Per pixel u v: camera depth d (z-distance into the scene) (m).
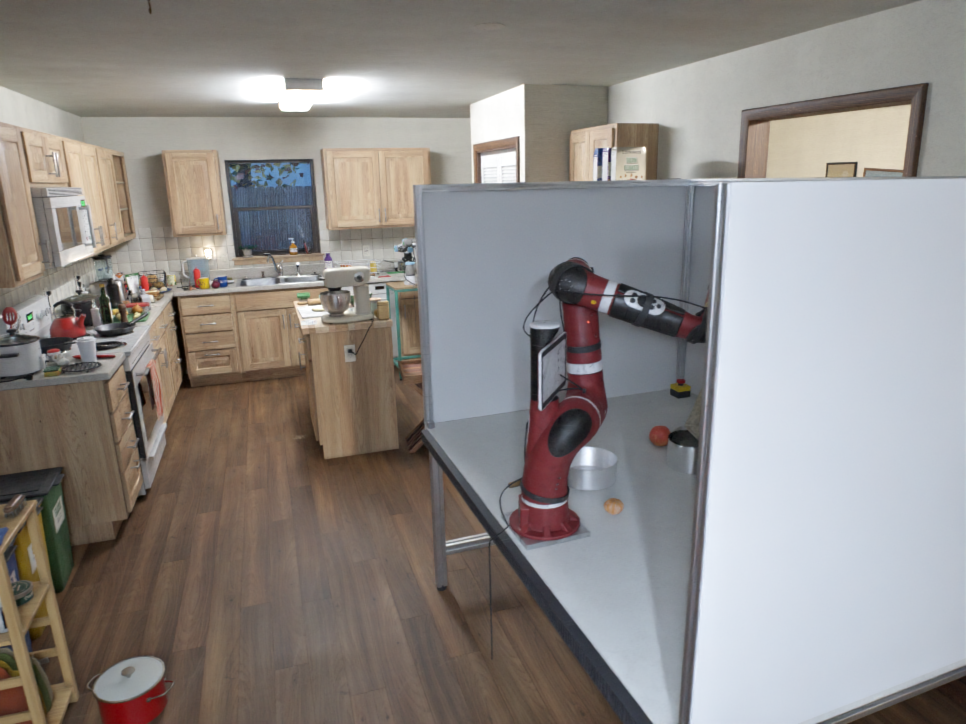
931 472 1.188
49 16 2.417
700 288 3.011
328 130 6.442
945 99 2.411
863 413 1.088
